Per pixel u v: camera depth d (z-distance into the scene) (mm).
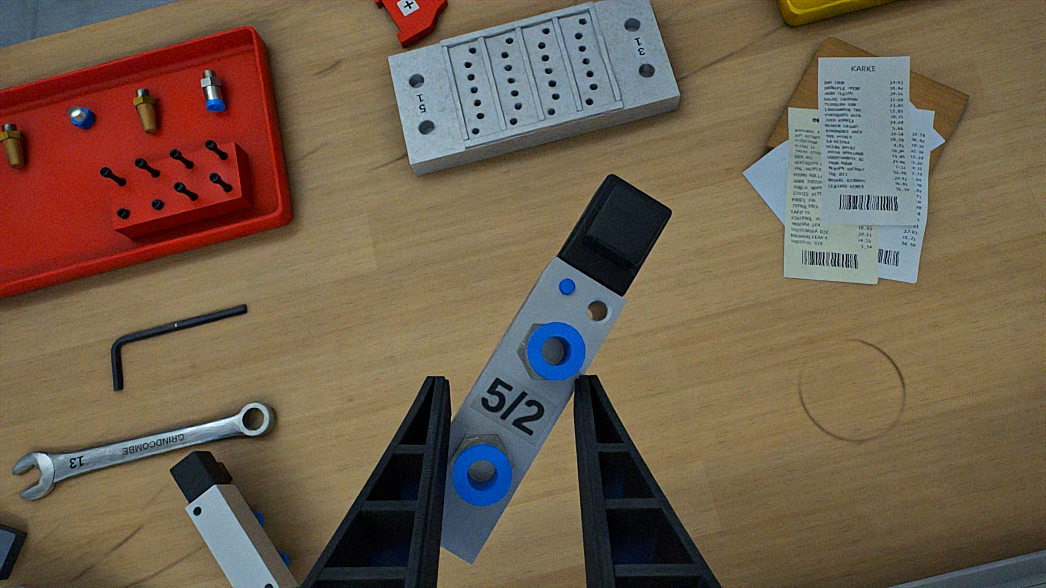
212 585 452
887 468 436
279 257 503
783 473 440
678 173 493
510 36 508
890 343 453
